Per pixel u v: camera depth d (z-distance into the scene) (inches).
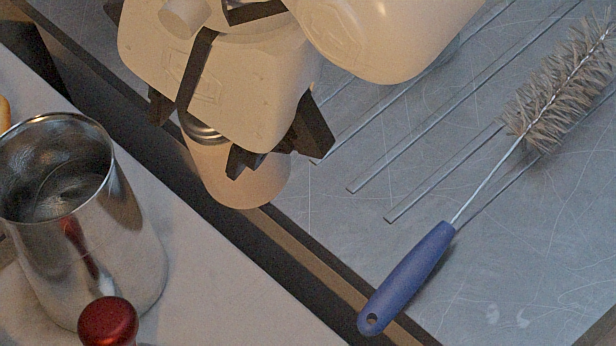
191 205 57.67
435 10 22.58
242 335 47.63
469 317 45.23
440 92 50.64
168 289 49.20
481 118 49.66
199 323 48.19
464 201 47.80
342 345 46.75
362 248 47.43
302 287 52.91
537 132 48.90
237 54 28.33
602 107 49.03
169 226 50.74
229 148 34.15
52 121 46.46
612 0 51.69
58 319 48.48
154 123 34.06
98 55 54.56
